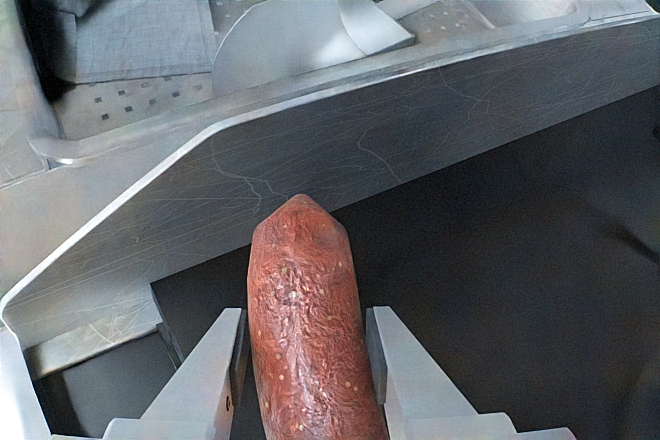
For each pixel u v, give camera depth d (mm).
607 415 282
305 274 150
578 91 370
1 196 298
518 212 345
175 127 341
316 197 298
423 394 119
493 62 275
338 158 276
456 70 264
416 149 313
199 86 527
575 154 386
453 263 317
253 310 154
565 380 290
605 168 385
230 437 246
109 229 224
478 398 276
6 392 231
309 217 158
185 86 493
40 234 291
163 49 512
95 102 466
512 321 303
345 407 137
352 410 137
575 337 305
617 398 289
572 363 296
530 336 300
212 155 221
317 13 534
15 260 280
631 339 311
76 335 275
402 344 141
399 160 313
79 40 502
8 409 227
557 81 337
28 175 310
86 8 506
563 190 364
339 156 275
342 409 136
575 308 315
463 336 293
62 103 460
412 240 321
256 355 149
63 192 308
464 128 323
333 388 138
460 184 349
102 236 225
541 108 359
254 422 252
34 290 228
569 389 287
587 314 314
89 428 256
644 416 285
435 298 303
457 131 321
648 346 311
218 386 122
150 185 216
